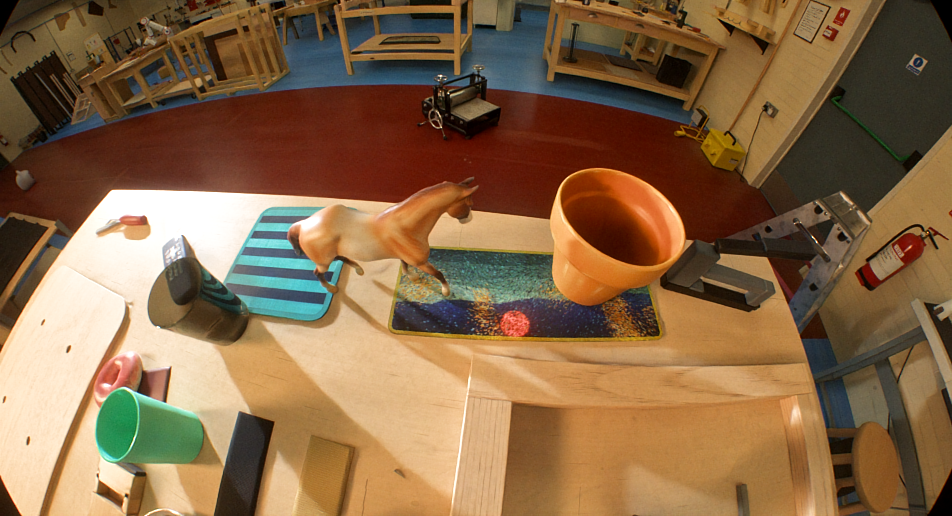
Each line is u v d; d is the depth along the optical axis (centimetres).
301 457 24.0
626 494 22.8
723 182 196.8
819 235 135.7
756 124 186.6
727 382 26.5
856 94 95.0
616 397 26.4
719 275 31.9
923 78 48.5
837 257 66.5
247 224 42.3
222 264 37.4
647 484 23.2
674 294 37.0
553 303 35.6
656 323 34.0
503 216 44.4
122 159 211.6
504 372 28.0
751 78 184.3
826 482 17.3
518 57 331.8
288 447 24.4
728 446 24.5
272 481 22.1
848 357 97.8
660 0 320.8
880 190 88.4
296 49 385.1
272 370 29.2
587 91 275.7
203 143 213.7
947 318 38.9
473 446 23.7
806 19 112.2
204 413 24.9
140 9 553.0
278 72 293.4
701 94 262.1
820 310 124.2
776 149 166.2
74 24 360.4
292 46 401.9
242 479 21.4
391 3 604.2
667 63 250.7
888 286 79.1
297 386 28.5
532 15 549.0
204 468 21.3
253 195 46.5
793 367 26.8
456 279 37.2
